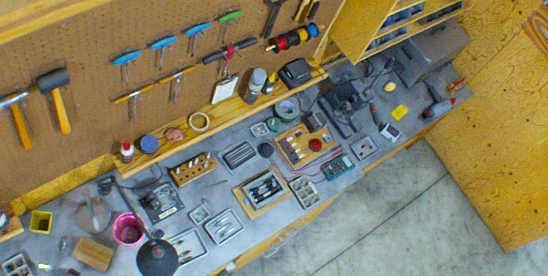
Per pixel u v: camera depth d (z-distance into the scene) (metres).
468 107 3.321
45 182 1.836
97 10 1.210
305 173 2.436
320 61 2.677
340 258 3.244
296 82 2.328
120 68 1.512
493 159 3.315
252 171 2.374
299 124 2.540
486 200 3.532
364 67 2.946
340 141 2.573
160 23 1.439
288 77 2.329
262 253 2.871
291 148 2.461
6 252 1.909
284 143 2.464
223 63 1.933
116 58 1.451
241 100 2.256
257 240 2.228
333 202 3.416
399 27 2.287
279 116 2.499
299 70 2.297
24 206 1.949
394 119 2.830
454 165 3.680
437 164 3.787
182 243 2.131
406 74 2.905
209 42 1.722
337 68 2.888
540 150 2.934
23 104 1.254
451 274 3.392
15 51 1.133
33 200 1.957
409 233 3.455
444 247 3.476
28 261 1.920
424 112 2.914
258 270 3.073
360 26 2.183
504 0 2.707
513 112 3.004
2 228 1.711
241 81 2.196
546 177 2.972
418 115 2.891
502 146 3.198
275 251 2.896
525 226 3.290
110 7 1.233
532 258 3.631
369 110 2.812
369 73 2.935
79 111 1.569
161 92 1.823
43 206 2.040
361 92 2.452
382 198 3.527
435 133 3.715
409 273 3.316
